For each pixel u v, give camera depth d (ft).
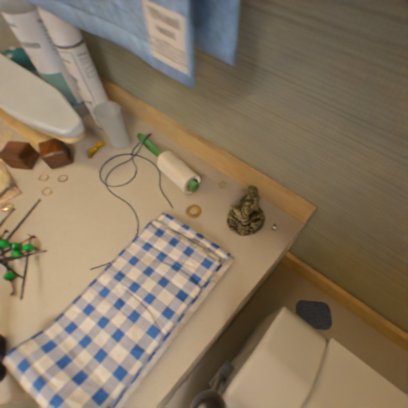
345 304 1.910
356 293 1.804
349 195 1.224
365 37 0.761
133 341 1.108
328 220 1.453
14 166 1.716
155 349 1.115
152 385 1.134
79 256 1.436
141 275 1.253
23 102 1.483
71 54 1.457
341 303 1.941
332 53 0.848
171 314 1.167
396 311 1.638
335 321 1.907
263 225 1.540
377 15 0.710
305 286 2.037
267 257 1.438
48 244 1.471
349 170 1.125
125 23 0.467
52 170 1.746
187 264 1.282
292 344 0.959
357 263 1.555
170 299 1.198
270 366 0.879
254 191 1.266
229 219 1.454
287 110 1.119
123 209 1.592
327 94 0.955
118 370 1.055
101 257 1.433
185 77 0.445
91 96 1.692
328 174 1.219
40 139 1.836
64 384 0.982
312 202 1.435
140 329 1.133
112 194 1.649
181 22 0.373
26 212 1.578
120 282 1.236
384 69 0.786
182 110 1.636
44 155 1.636
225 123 1.451
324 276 1.935
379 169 1.028
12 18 1.410
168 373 1.157
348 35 0.785
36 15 1.437
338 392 0.912
